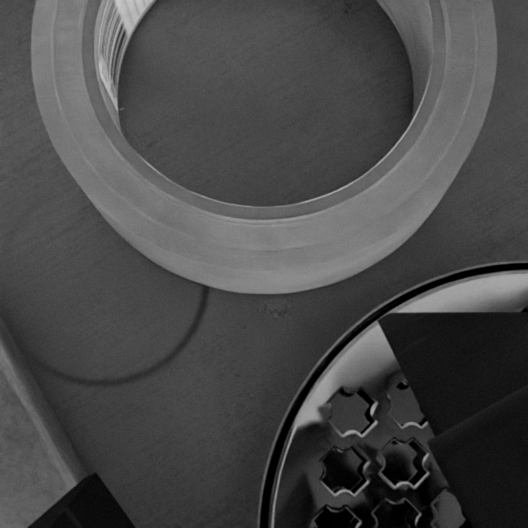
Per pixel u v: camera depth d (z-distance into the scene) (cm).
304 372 34.1
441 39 30.7
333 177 34.9
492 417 6.0
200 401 34.0
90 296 34.5
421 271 34.5
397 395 33.9
